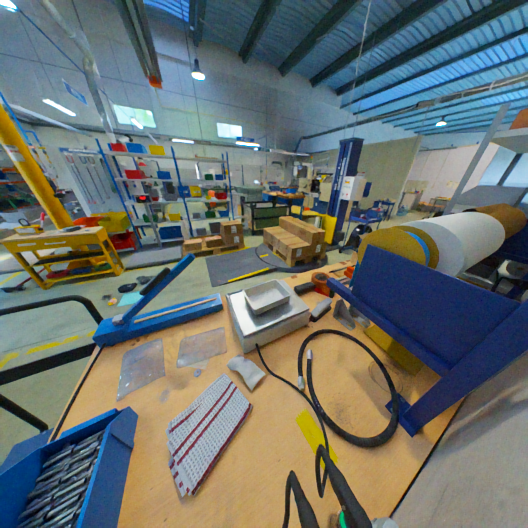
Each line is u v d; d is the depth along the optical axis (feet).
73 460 1.072
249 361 1.749
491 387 1.301
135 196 9.029
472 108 43.567
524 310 0.755
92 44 20.514
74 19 19.058
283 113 34.198
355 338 2.059
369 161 24.610
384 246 1.379
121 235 10.892
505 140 3.050
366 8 19.369
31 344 4.777
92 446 1.137
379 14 19.918
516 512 0.474
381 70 28.949
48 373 4.122
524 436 0.660
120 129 24.135
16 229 6.058
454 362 1.057
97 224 9.211
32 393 3.748
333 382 1.654
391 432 1.298
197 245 9.792
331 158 30.755
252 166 27.069
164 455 1.192
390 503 1.047
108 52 21.297
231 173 26.023
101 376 1.631
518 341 0.788
